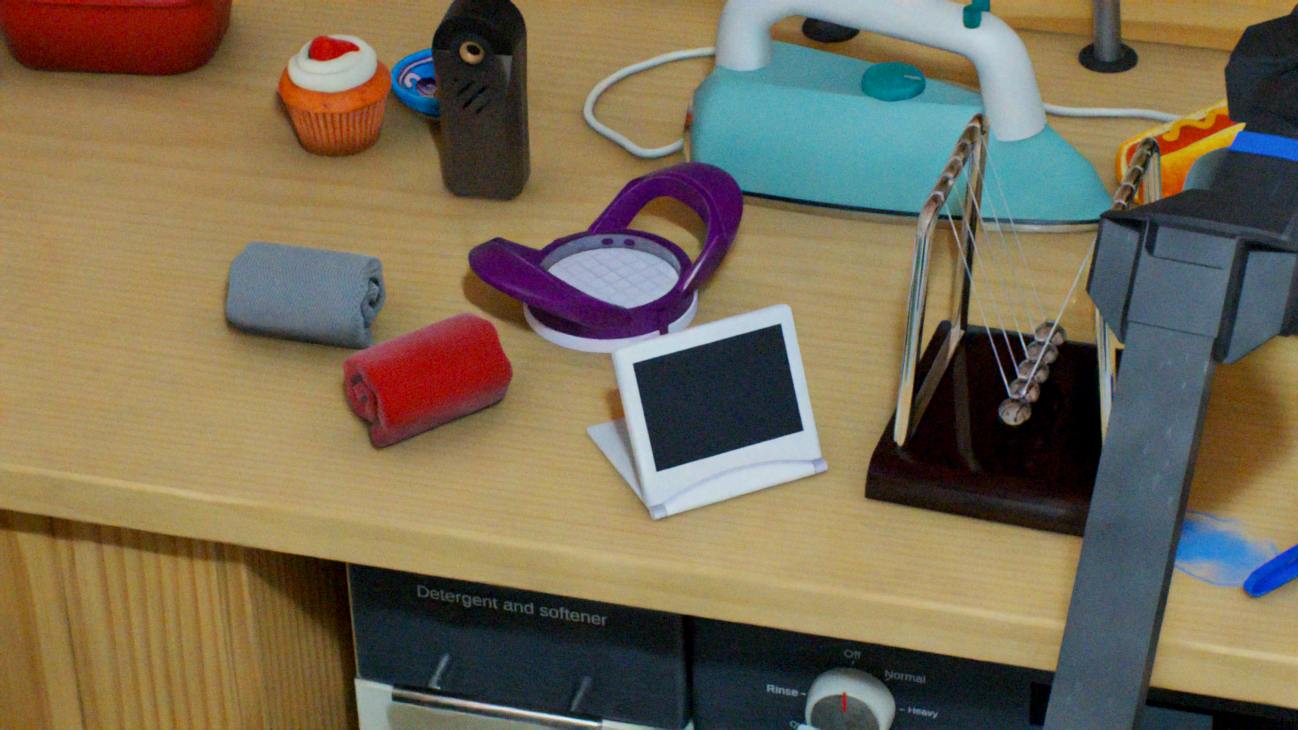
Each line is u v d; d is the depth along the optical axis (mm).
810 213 2190
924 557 1881
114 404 2032
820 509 1922
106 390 2045
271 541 1955
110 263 2166
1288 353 2040
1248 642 1810
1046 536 1894
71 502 1983
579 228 2185
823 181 2178
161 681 2092
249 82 2362
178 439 1999
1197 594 1846
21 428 2013
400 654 2076
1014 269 2129
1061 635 1831
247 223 2203
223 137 2298
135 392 2042
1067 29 2382
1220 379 2019
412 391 1962
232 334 2092
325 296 2045
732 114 2184
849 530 1904
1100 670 1550
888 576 1868
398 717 2111
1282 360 2034
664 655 2016
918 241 1848
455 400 1977
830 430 1987
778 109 2174
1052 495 1893
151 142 2295
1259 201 1653
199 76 2371
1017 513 1898
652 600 1899
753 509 1924
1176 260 1557
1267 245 1555
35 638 2103
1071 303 2094
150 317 2111
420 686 2038
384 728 2120
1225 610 1834
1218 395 2005
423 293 2125
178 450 1989
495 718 2024
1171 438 1550
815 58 2209
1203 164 2066
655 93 2332
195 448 1991
